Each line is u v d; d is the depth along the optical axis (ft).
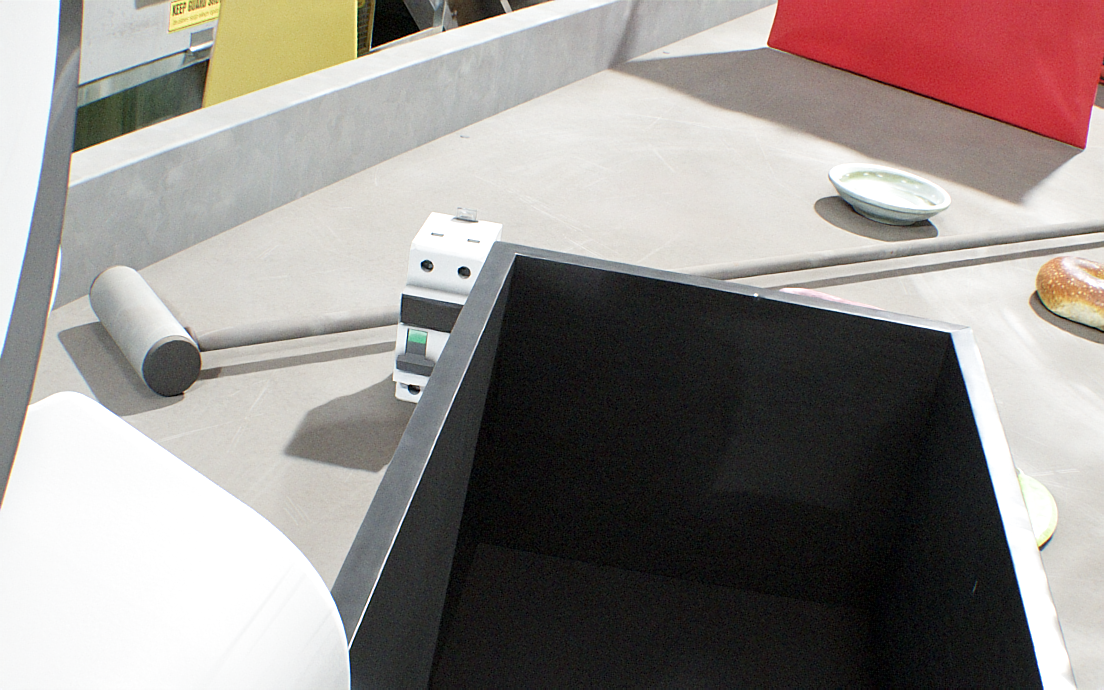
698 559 1.976
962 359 1.734
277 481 2.140
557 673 1.766
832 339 1.828
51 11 0.363
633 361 1.870
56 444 0.727
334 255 2.934
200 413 2.284
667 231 3.329
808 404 1.867
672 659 1.824
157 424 2.232
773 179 3.804
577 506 1.964
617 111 4.167
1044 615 1.244
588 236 3.228
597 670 1.782
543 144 3.785
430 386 1.476
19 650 0.647
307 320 2.487
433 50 3.593
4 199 0.324
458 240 2.343
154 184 2.699
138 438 0.744
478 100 3.847
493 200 3.351
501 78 3.930
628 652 1.825
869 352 1.829
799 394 1.863
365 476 2.192
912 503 1.855
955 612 1.507
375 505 1.262
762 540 1.954
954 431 1.683
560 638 1.832
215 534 0.717
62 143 0.386
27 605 0.663
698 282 1.829
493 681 1.733
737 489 1.927
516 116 3.981
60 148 0.384
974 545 1.483
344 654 0.752
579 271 1.829
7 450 0.335
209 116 2.897
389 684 1.329
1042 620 1.236
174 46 7.049
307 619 0.723
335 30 5.977
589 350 1.871
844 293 3.147
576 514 1.969
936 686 1.521
